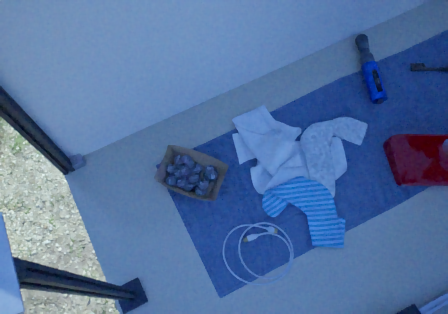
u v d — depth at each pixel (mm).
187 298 971
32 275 404
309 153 1089
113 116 992
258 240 1019
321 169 1069
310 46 1165
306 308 967
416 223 1041
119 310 960
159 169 1040
